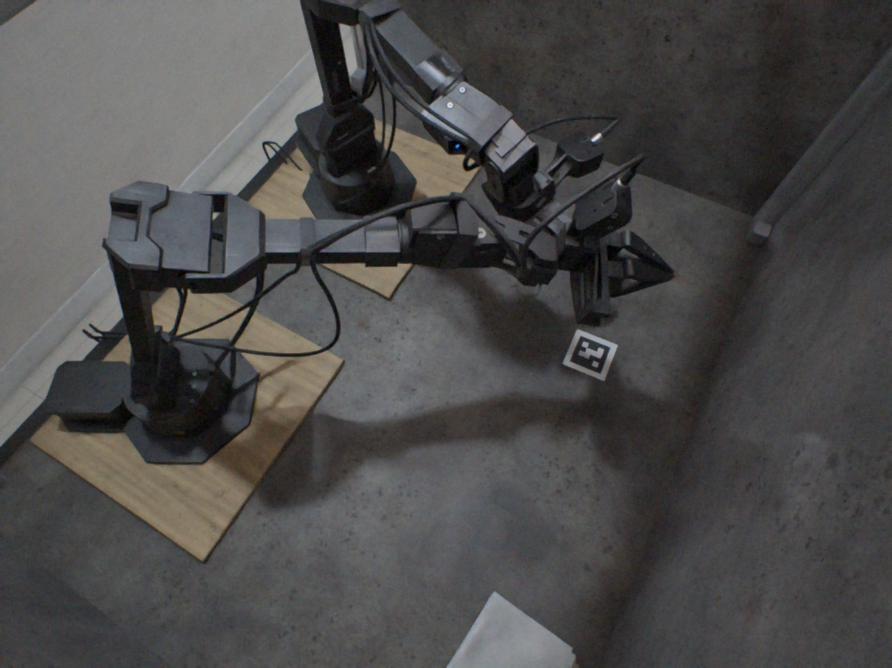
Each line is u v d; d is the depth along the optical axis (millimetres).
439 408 830
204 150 2088
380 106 1126
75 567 744
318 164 1032
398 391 844
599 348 867
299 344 873
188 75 1881
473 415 823
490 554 736
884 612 282
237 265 483
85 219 1767
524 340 877
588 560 729
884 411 366
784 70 754
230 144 2180
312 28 697
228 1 1899
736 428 620
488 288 923
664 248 949
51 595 677
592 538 741
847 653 293
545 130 1056
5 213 1541
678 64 821
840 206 652
